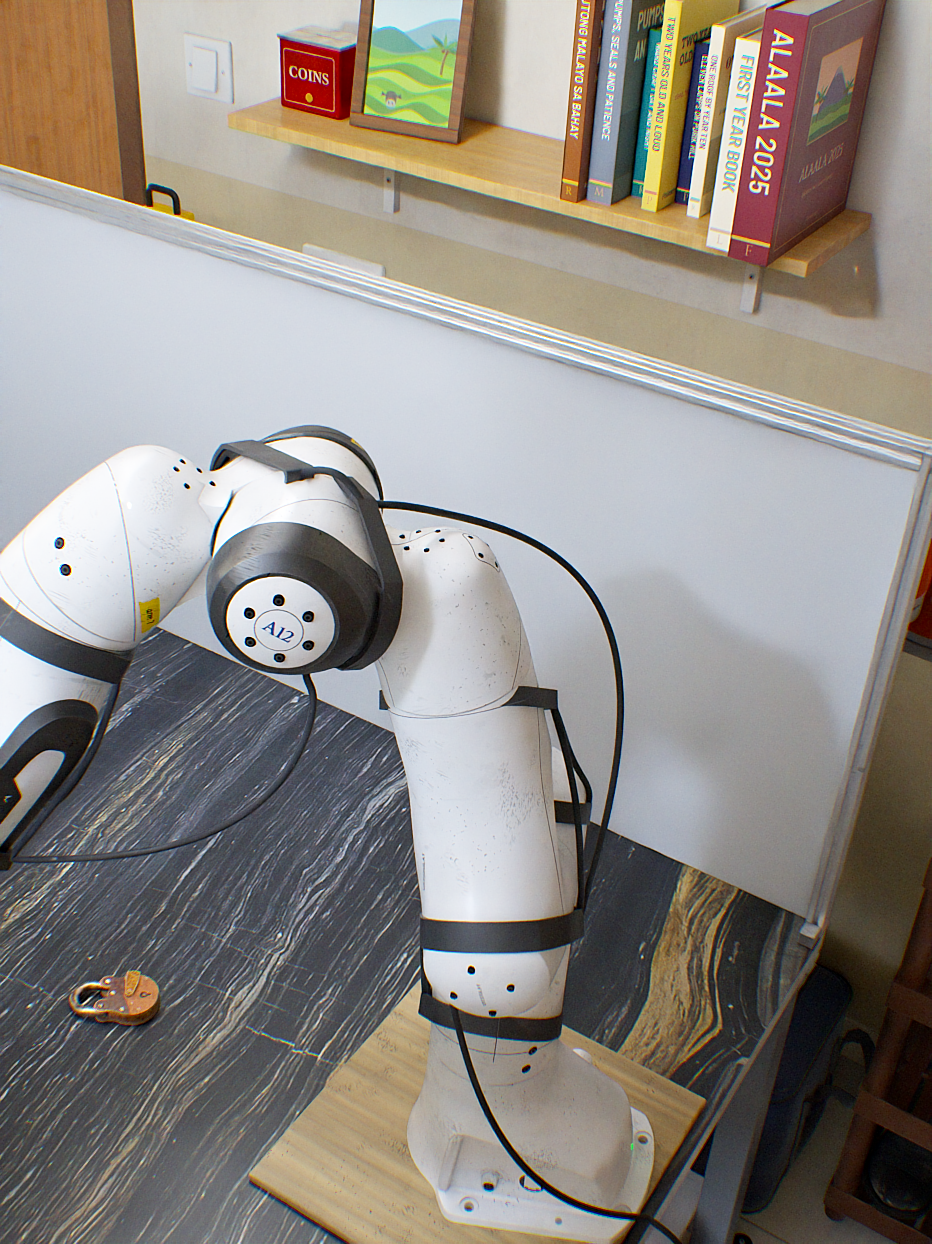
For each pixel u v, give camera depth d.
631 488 1.468
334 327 1.579
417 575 0.981
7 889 1.586
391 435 1.607
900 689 1.991
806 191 1.577
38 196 1.701
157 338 1.733
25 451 1.972
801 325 1.824
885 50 1.620
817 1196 2.150
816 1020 2.090
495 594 0.999
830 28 1.469
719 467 1.402
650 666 1.562
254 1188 1.306
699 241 1.626
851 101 1.600
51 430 1.921
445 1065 1.241
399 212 2.075
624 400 1.424
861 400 1.827
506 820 1.056
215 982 1.495
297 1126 1.348
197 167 2.240
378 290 1.497
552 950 1.069
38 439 1.944
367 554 0.951
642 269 1.908
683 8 1.555
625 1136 1.291
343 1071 1.401
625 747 1.636
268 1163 1.315
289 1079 1.403
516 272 2.016
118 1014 1.439
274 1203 1.295
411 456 1.605
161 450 0.985
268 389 1.674
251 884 1.610
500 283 2.038
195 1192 1.300
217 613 0.922
